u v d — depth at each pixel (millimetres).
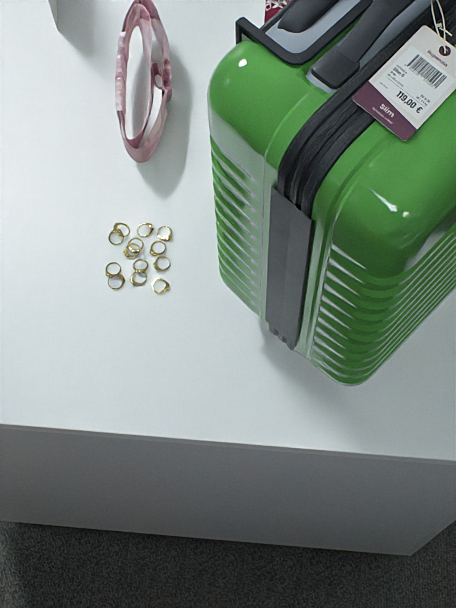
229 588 2114
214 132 869
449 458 1222
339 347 1052
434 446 1227
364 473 1362
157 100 1406
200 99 1406
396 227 773
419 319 1132
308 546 2102
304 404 1247
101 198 1351
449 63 801
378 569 2126
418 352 1270
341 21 816
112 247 1325
